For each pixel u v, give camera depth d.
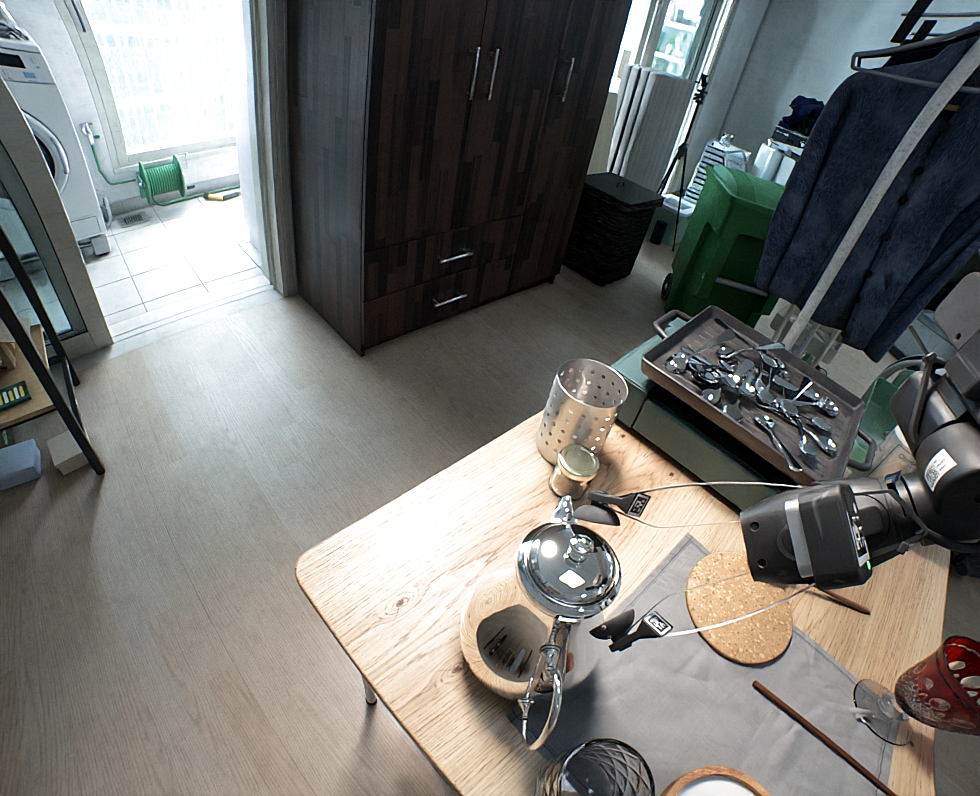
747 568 0.600
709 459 0.678
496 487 0.657
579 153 2.029
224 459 1.450
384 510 0.603
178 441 1.464
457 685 0.460
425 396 1.805
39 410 1.089
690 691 0.479
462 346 2.061
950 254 0.934
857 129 0.975
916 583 0.621
